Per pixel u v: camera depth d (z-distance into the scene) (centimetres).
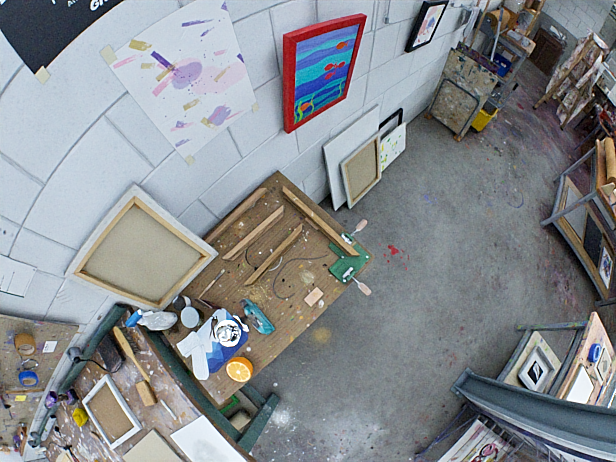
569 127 228.7
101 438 60.2
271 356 85.8
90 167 41.5
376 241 181.5
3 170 18.7
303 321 89.9
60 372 61.0
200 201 87.3
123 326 81.6
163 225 72.3
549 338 144.3
